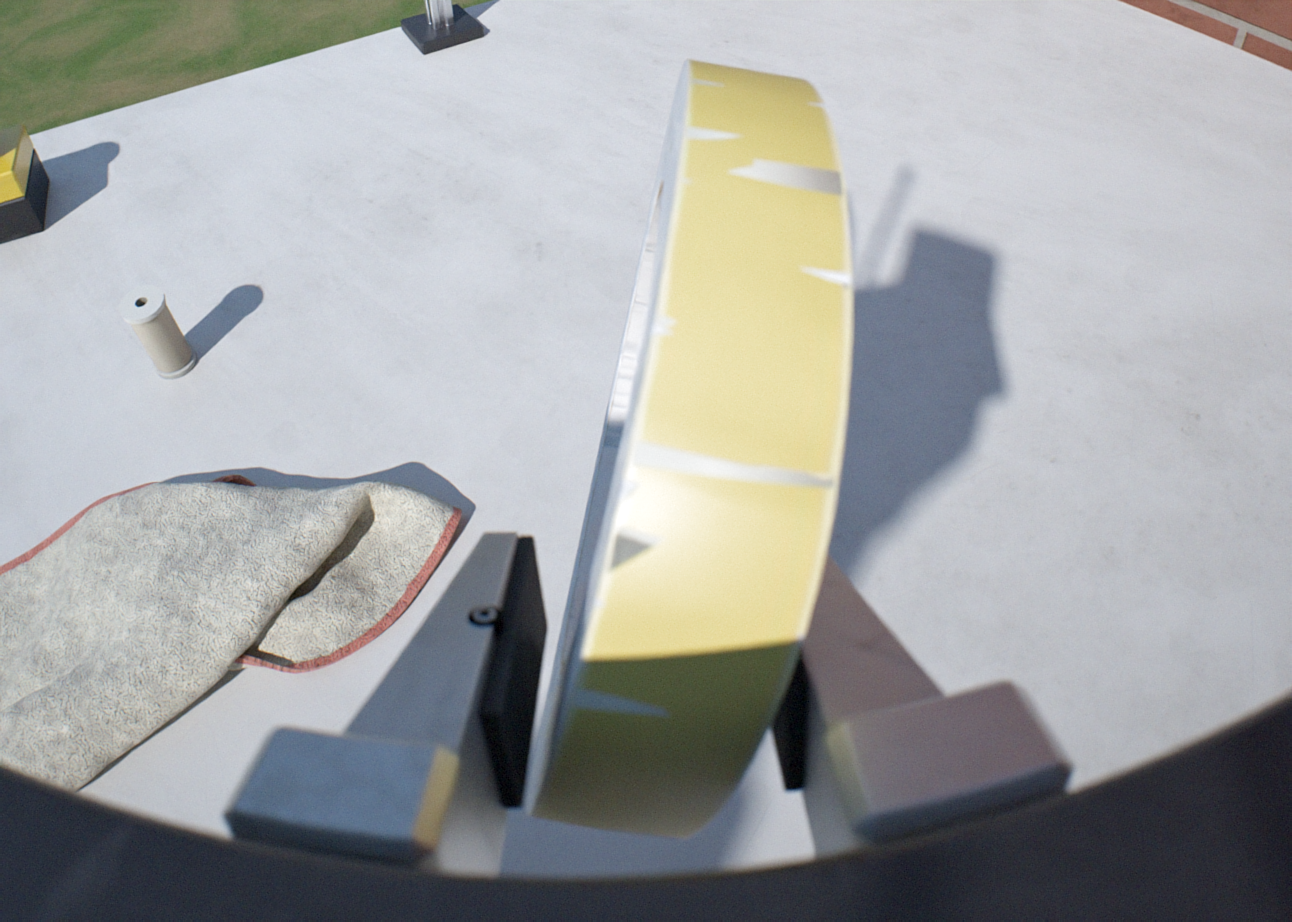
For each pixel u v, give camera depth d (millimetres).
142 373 321
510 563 70
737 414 55
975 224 400
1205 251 344
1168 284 329
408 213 445
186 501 237
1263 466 216
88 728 145
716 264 64
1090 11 640
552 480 278
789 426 54
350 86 590
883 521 245
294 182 475
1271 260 324
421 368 336
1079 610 189
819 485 51
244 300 375
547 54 626
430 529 248
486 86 583
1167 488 224
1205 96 488
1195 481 222
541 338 353
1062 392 284
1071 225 387
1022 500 239
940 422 284
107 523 224
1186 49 558
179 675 171
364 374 331
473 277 394
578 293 380
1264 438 228
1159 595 183
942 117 505
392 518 253
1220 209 373
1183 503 215
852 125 506
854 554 233
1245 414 243
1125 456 245
